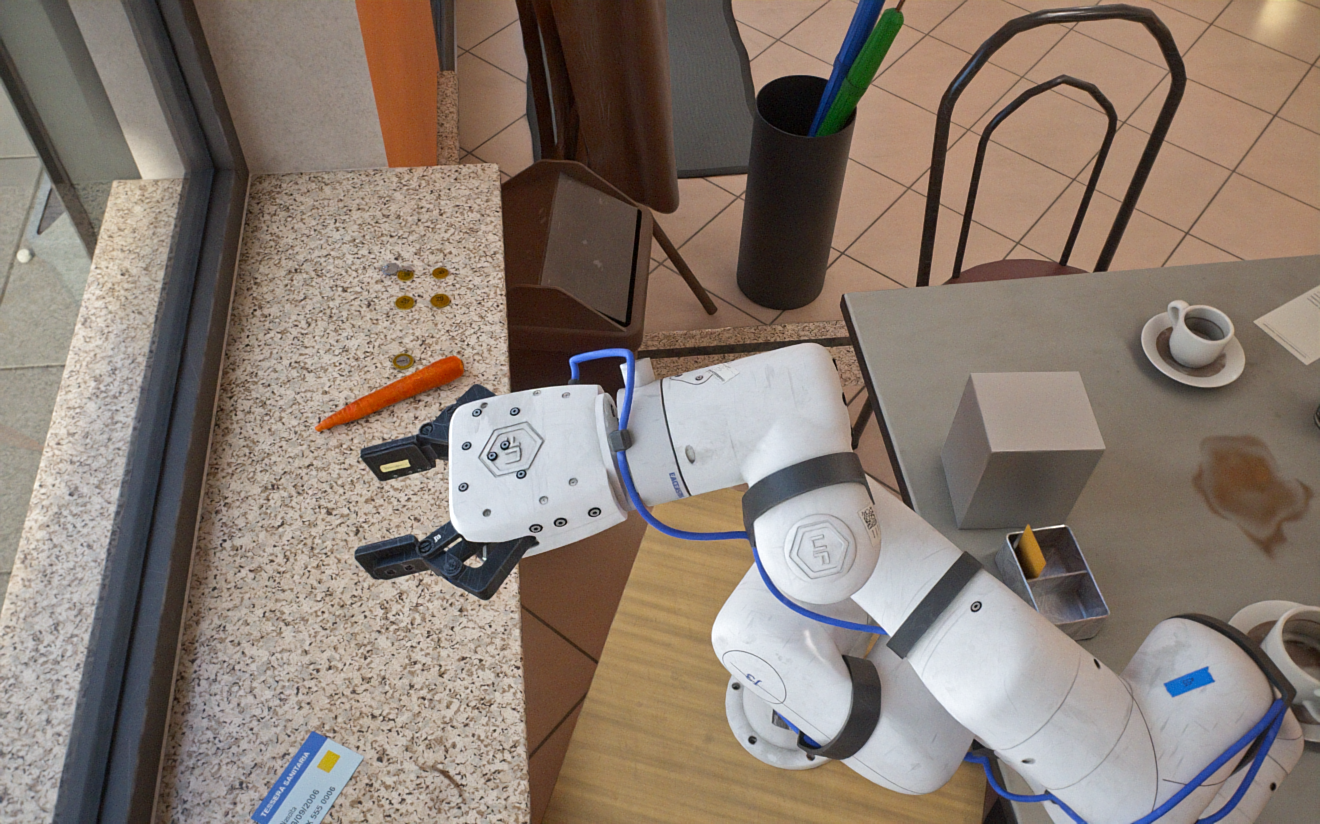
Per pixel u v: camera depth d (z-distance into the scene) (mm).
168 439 1133
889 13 2103
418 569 705
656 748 1066
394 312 1316
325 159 1449
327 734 1007
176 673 1037
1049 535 1146
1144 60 3232
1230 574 1163
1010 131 3007
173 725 1006
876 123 3003
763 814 1033
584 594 1955
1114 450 1254
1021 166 2922
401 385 1223
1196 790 692
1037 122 3036
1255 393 1314
